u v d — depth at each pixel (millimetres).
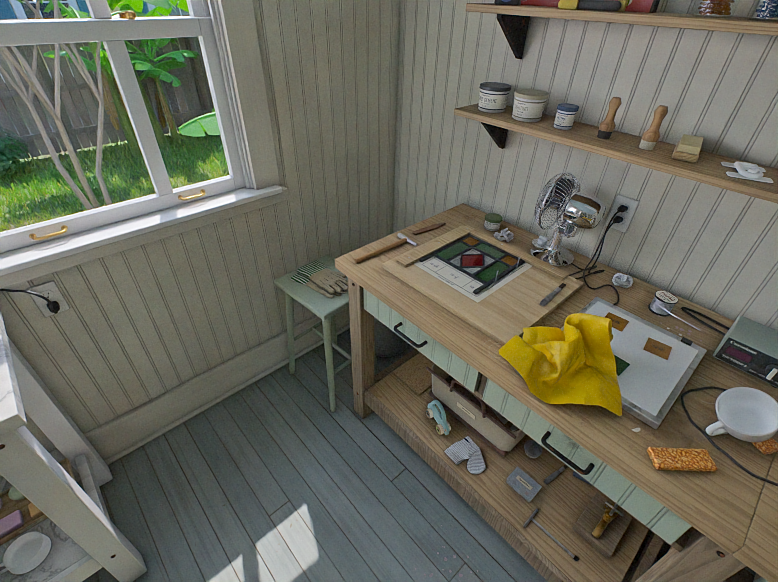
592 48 1192
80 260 1241
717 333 1130
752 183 914
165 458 1696
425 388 1759
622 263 1379
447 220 1632
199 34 1240
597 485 931
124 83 1171
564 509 1377
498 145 1520
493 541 1473
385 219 2179
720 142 1060
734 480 790
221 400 1932
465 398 1523
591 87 1235
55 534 1241
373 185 2000
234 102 1377
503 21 1209
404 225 2171
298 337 1962
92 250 1250
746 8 931
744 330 1015
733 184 919
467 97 1570
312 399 1953
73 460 1463
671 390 937
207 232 1525
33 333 1286
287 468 1674
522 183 1542
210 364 1830
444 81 1619
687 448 843
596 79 1216
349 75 1623
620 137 1174
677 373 979
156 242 1414
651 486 787
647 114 1155
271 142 1508
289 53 1422
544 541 1295
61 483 999
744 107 1000
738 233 1109
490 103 1346
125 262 1375
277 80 1437
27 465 919
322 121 1638
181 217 1374
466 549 1451
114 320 1442
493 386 1067
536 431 1012
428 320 1144
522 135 1464
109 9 1110
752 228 1082
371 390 1758
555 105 1335
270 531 1482
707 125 1066
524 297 1210
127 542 1307
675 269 1263
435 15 1532
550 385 955
